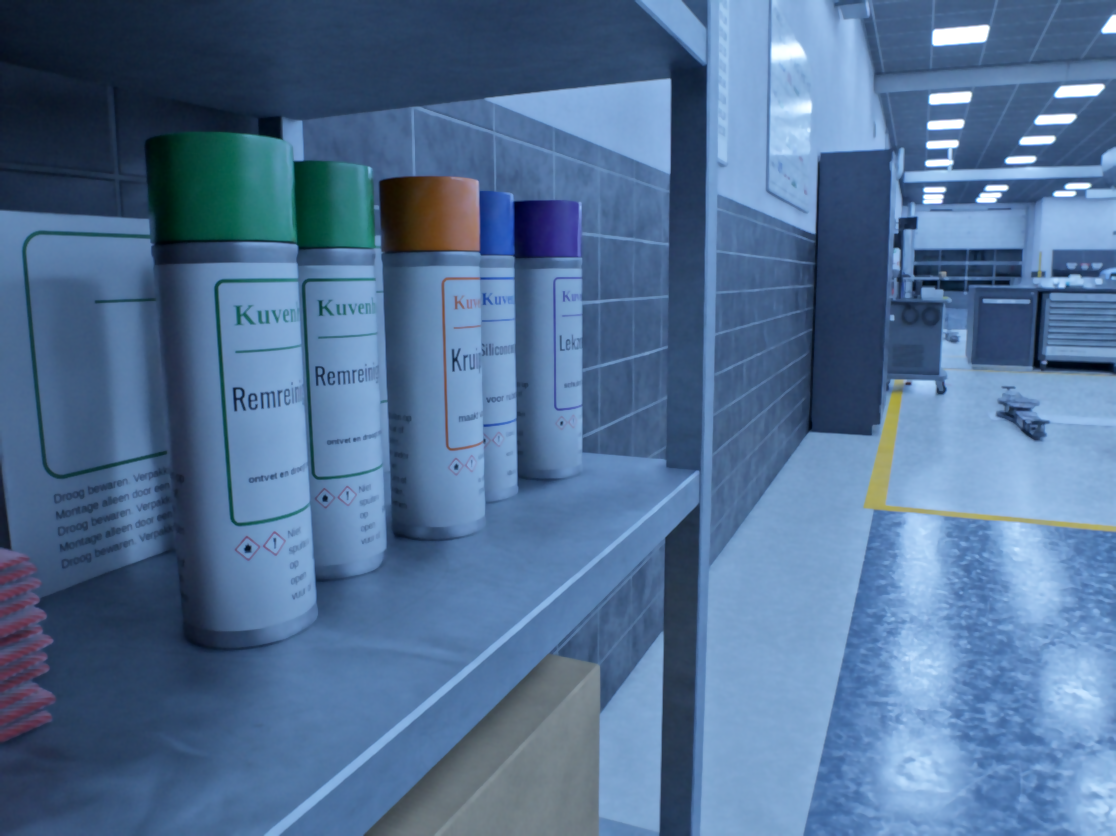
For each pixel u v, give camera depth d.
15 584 0.301
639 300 2.162
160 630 0.401
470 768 0.522
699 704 0.781
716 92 0.706
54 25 0.536
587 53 0.642
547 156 1.594
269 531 0.380
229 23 0.549
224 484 0.369
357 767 0.290
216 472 0.367
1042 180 22.585
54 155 0.684
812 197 5.421
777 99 3.915
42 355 0.434
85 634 0.394
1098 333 9.285
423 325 0.521
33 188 0.669
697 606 0.756
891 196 5.551
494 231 0.606
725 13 2.856
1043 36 9.074
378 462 0.486
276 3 0.512
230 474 0.368
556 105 1.637
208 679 0.351
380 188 0.525
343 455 0.463
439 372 0.527
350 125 1.046
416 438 0.533
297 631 0.397
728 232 3.096
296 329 0.389
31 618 0.301
